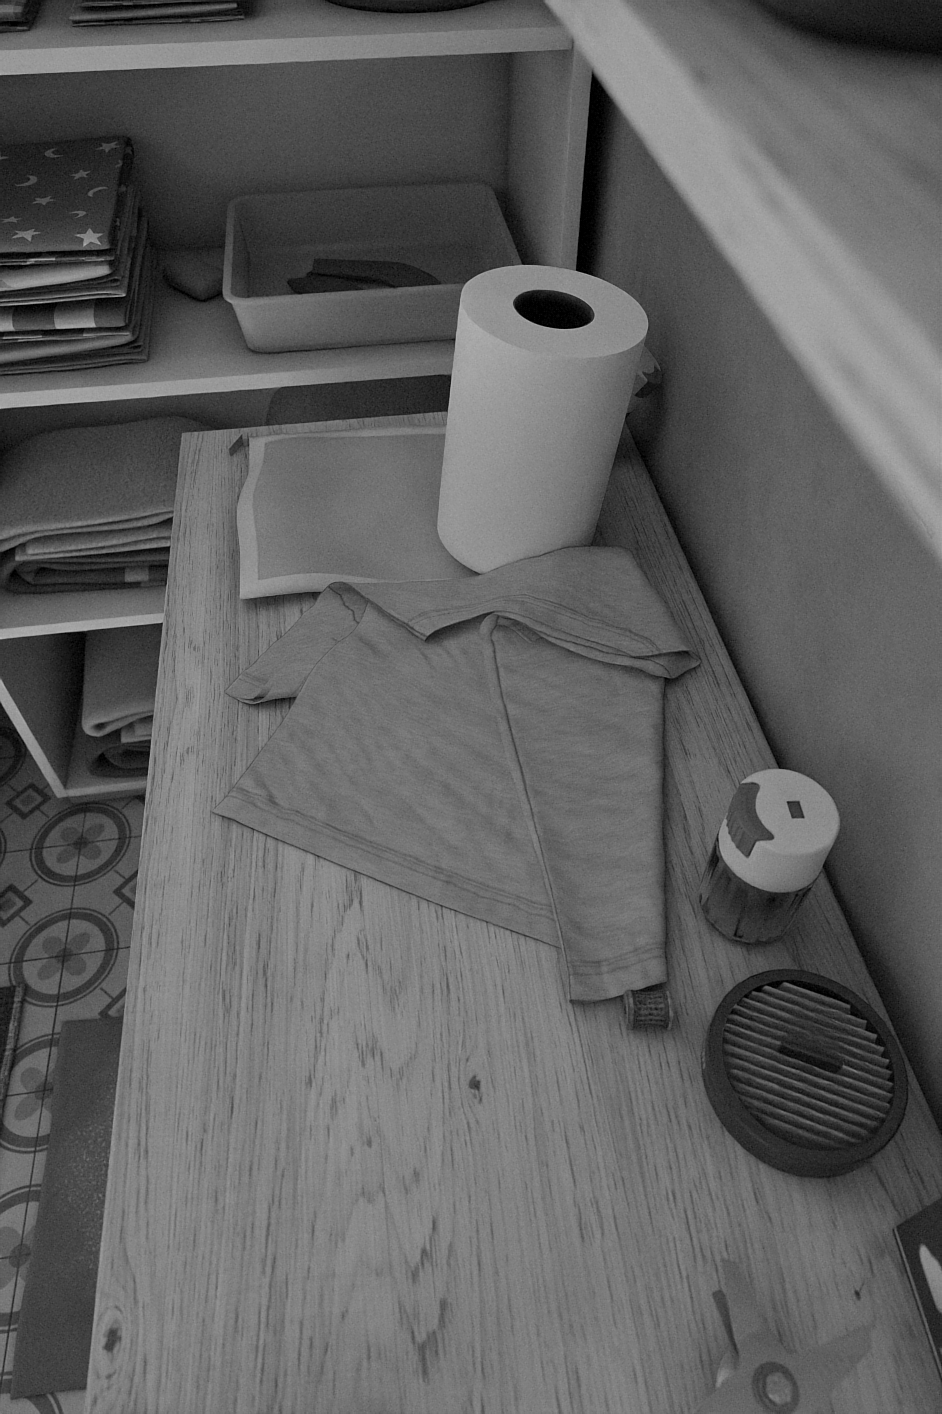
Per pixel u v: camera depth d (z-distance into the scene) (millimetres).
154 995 551
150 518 1229
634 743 660
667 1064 526
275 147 1159
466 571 793
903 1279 458
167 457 1276
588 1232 471
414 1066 525
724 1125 502
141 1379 432
